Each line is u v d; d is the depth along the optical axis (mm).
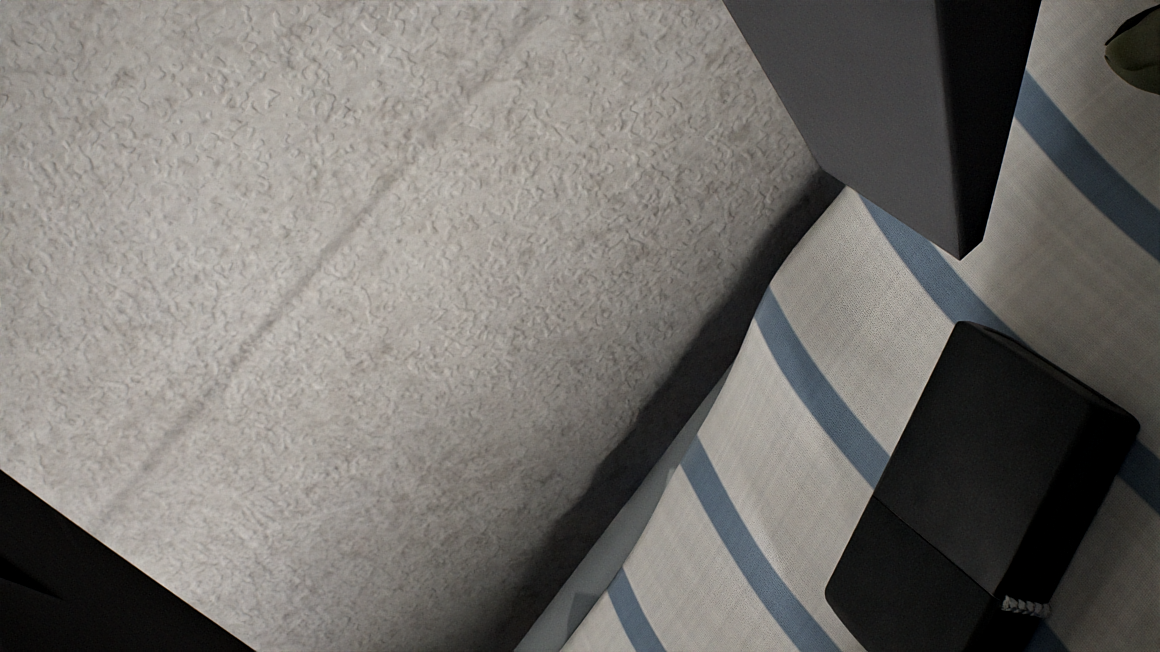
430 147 386
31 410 402
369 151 382
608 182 408
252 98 363
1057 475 260
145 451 421
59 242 373
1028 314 290
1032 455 265
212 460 430
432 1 361
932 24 64
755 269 442
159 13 343
